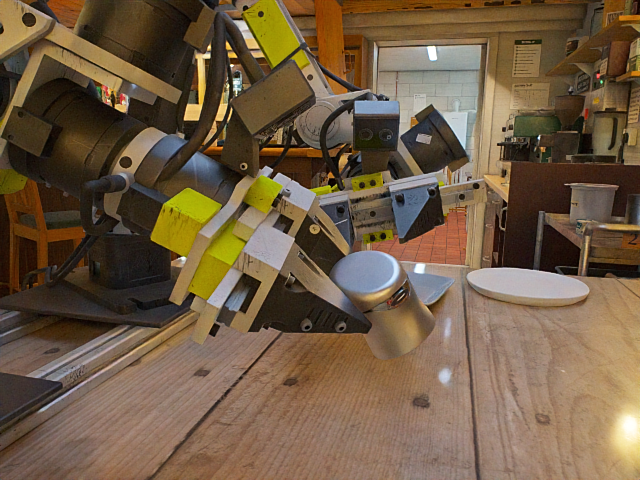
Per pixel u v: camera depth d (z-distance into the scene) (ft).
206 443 1.240
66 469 1.131
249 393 1.494
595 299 2.495
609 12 8.632
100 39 0.849
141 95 0.965
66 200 10.716
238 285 0.774
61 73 0.931
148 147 0.898
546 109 11.341
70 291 2.069
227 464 1.160
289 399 1.463
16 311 1.873
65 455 1.181
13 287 8.831
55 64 0.900
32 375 1.364
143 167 0.877
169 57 0.910
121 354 1.645
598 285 2.756
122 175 0.844
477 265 14.960
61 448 1.208
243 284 0.787
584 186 6.503
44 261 8.047
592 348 1.876
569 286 2.642
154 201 0.856
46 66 0.878
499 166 12.405
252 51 14.729
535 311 2.295
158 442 1.240
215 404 1.427
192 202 0.794
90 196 0.744
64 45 0.833
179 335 1.935
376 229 1.557
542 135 10.902
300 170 9.240
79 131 0.878
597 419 1.380
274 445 1.237
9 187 0.989
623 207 7.818
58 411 1.363
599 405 1.457
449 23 13.217
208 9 0.911
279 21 1.729
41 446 1.214
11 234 8.698
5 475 1.105
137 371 1.624
